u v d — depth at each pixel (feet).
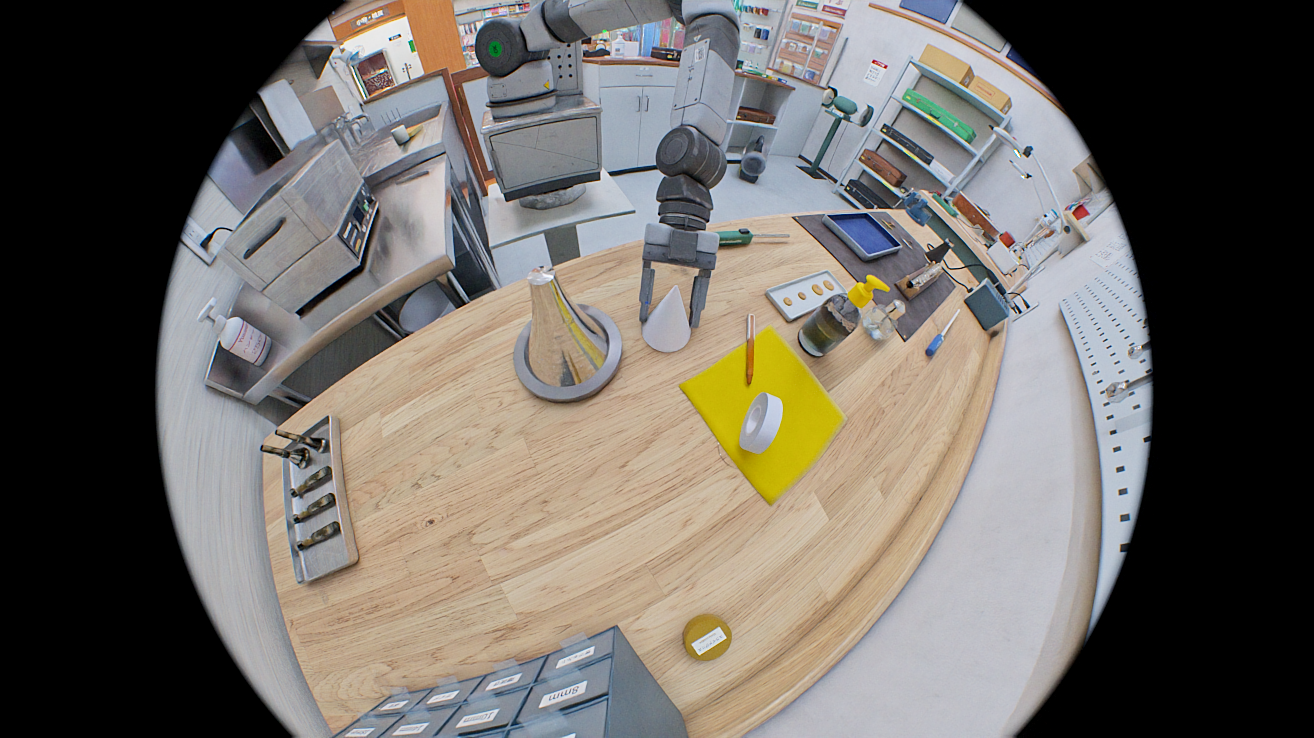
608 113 4.552
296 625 0.440
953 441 1.201
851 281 1.627
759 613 0.832
